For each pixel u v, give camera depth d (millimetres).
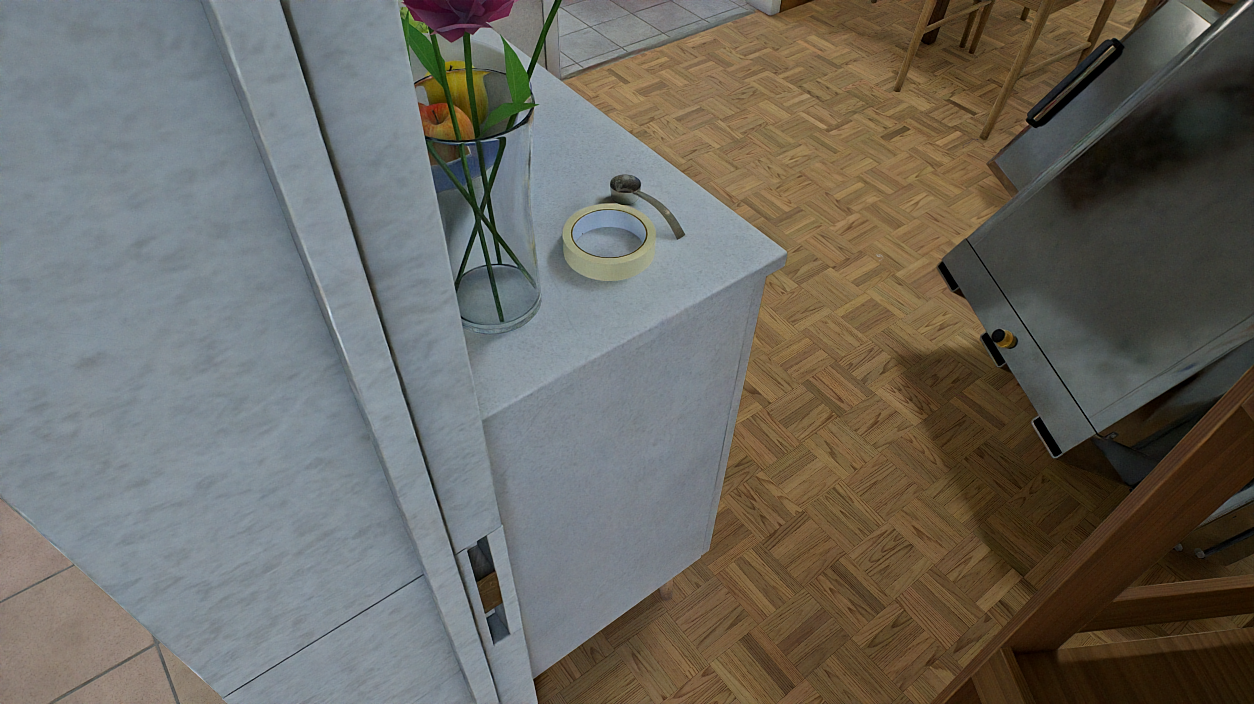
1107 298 1372
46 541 1513
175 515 239
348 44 182
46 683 1336
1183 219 1303
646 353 809
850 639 1417
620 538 1071
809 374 1838
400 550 328
